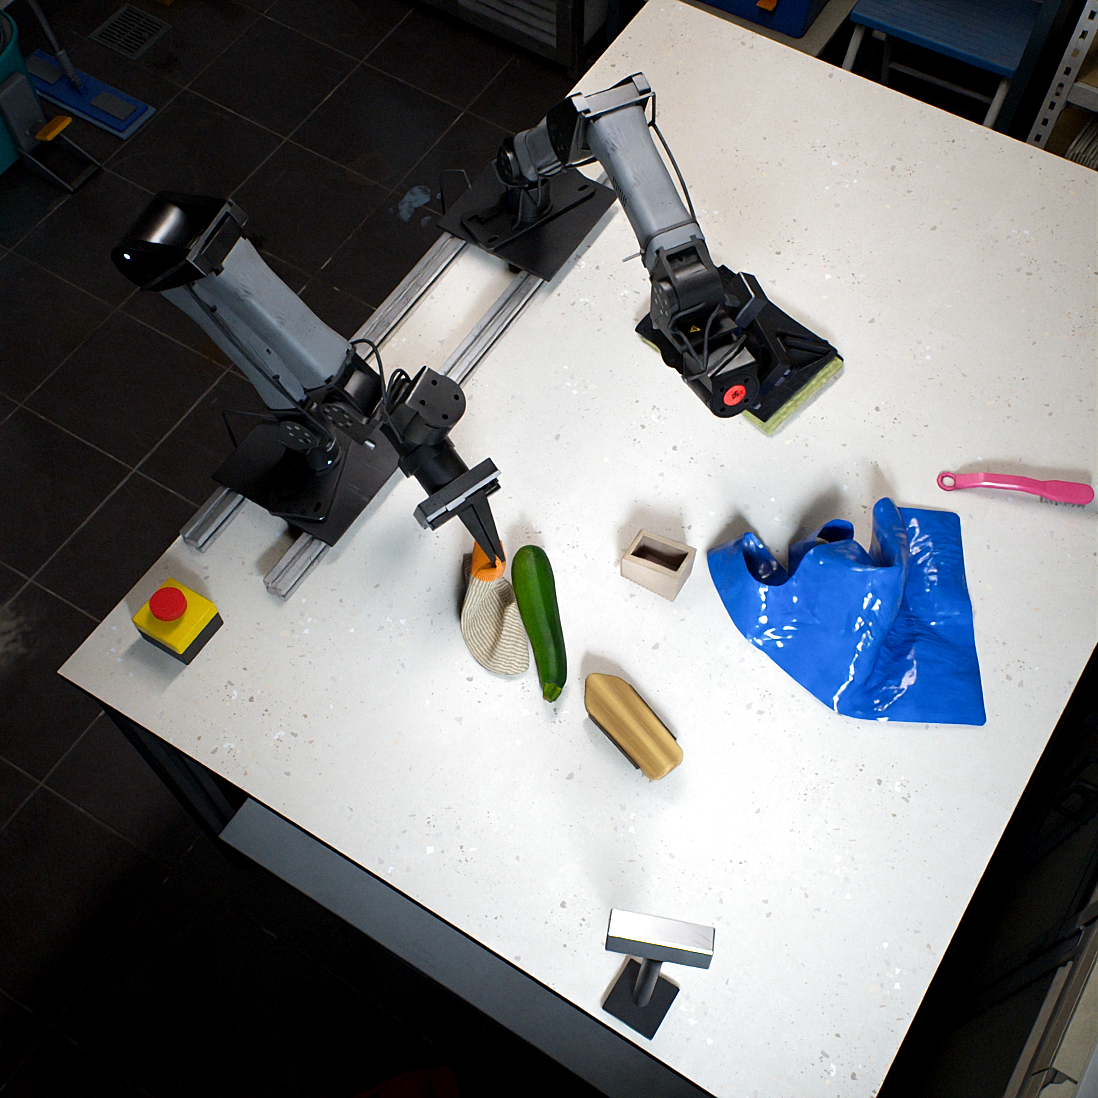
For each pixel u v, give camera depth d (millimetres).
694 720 1532
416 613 1597
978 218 1891
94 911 2268
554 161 1610
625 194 1401
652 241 1380
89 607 2538
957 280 1839
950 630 1583
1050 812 2178
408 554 1635
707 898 1436
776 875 1448
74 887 2287
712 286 1371
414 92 3186
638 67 2033
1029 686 1554
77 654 1570
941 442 1714
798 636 1558
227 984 2211
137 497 2654
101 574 2572
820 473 1692
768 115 1986
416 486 1682
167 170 3064
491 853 1458
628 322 1806
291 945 2240
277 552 1636
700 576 1621
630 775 1501
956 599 1586
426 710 1537
